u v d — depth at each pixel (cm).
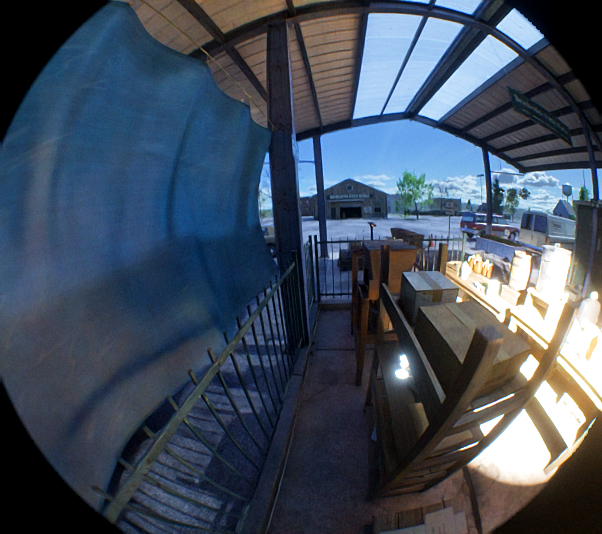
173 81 48.1
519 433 50.9
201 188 104.5
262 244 191.6
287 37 136.2
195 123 77.6
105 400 31.5
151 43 25.9
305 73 296.4
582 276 151.0
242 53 193.5
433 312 60.6
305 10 117.5
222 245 134.4
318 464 94.3
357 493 65.4
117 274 51.7
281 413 135.8
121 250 54.1
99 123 28.6
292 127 171.9
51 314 22.0
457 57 186.3
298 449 109.0
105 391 33.4
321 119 554.6
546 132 193.3
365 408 133.3
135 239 60.3
